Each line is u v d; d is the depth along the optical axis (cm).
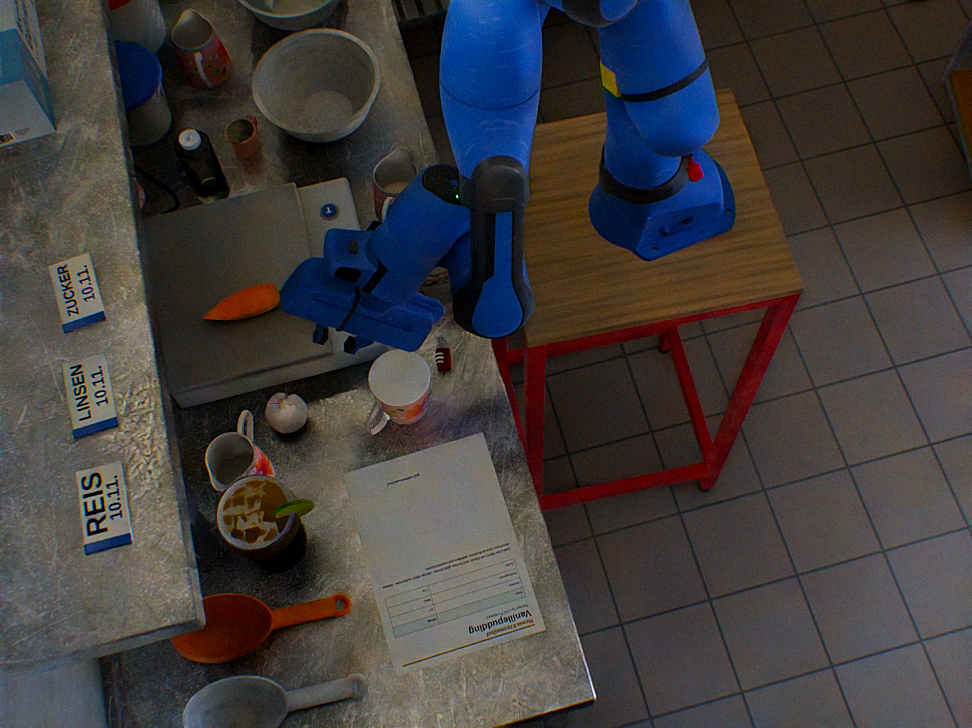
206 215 171.1
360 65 184.9
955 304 269.3
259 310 161.1
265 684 145.9
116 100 127.5
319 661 150.4
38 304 116.9
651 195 159.8
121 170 123.5
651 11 125.4
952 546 245.2
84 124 126.2
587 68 301.9
